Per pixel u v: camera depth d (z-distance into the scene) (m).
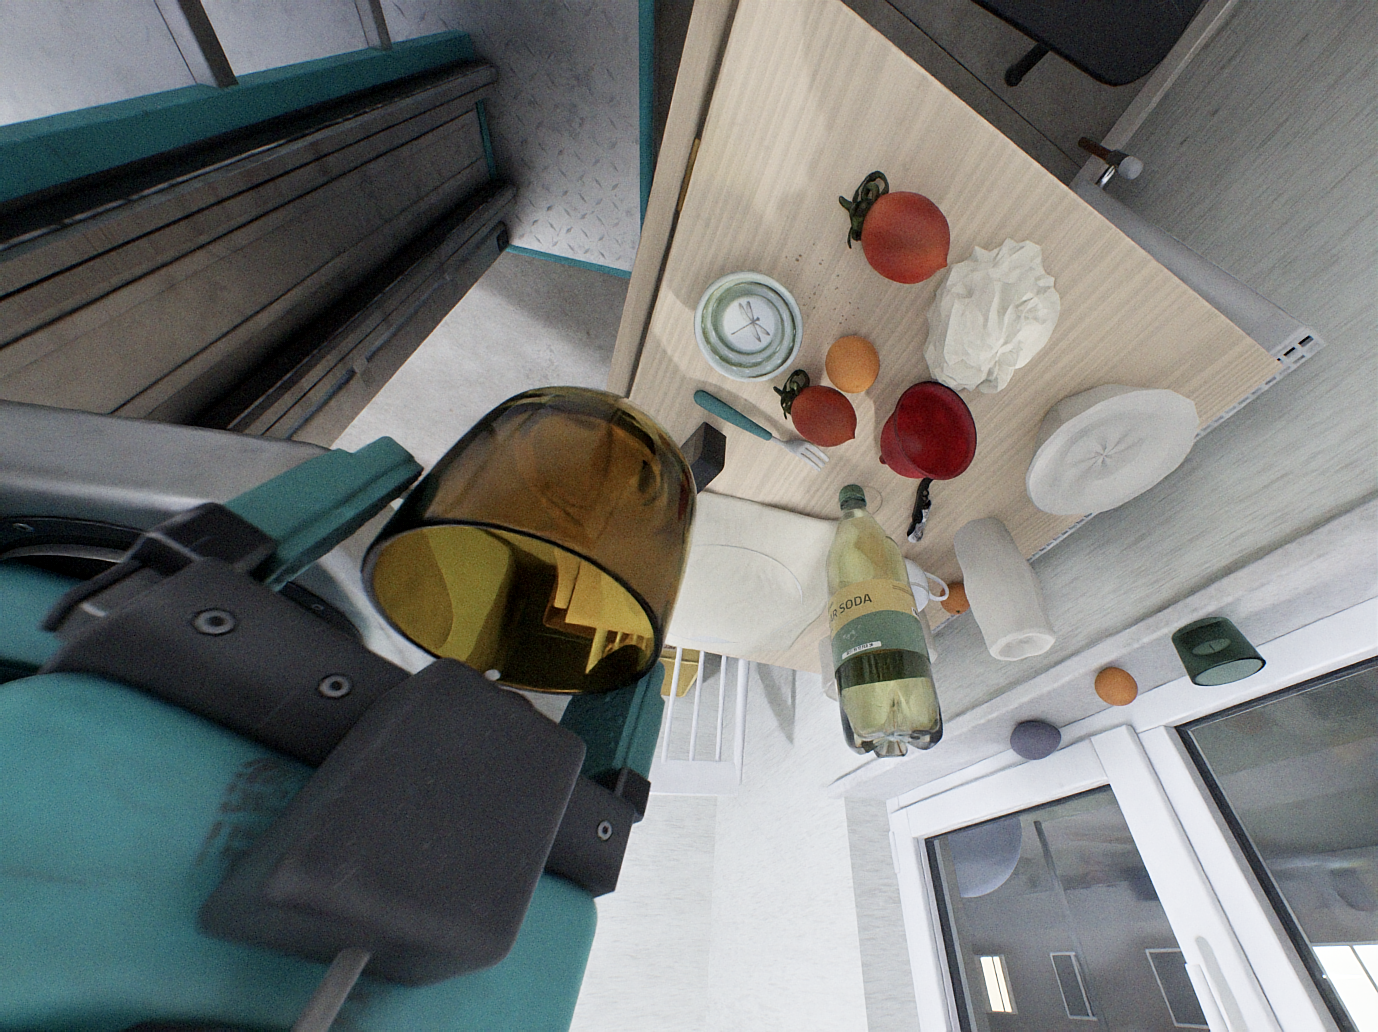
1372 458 0.492
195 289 0.368
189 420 0.374
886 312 0.443
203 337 0.377
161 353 0.350
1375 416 0.498
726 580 0.714
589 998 1.404
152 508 0.188
